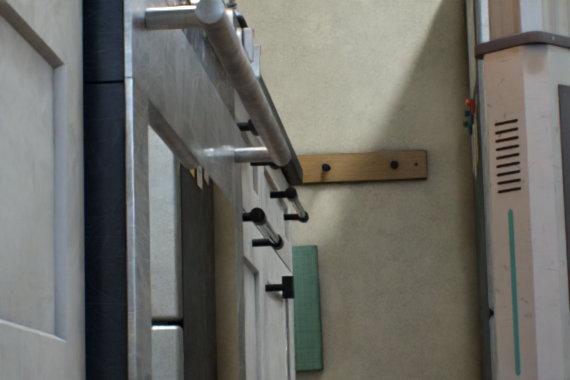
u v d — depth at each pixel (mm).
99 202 1208
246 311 2336
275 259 2766
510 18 2219
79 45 1184
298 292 4673
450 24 4830
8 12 990
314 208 4779
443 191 4761
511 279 2162
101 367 1190
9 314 980
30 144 1051
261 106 1584
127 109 1204
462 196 4755
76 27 1175
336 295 4738
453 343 4696
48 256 1090
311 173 4774
